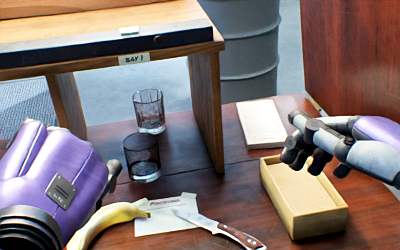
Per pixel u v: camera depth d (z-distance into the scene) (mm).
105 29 994
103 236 928
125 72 3801
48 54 849
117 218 941
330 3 1040
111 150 1184
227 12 2711
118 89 3547
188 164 1109
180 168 1098
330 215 868
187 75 3674
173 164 1113
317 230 882
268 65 2986
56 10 1093
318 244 872
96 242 916
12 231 477
